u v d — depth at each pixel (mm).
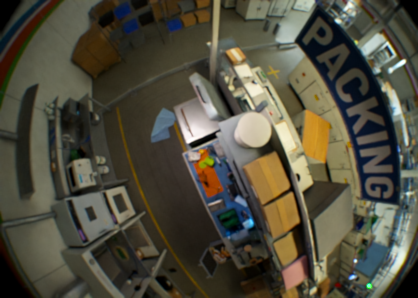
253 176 785
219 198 1575
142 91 2724
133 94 2673
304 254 769
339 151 1897
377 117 180
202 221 2370
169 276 2137
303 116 1921
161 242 2283
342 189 843
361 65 172
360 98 224
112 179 2258
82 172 1383
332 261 2052
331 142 2080
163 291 1315
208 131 1656
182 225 2352
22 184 404
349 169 1705
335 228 759
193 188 2459
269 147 899
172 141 2575
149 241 2098
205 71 2793
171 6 2704
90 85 2699
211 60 1413
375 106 177
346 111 298
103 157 2258
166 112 2650
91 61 2223
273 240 803
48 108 1083
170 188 2453
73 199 1007
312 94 2126
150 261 2020
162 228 2332
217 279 2146
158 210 2386
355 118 269
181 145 2566
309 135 1814
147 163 2511
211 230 2344
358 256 1272
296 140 1682
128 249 1427
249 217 1484
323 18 195
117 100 2562
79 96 2178
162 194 2434
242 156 889
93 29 1848
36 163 804
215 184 1597
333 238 743
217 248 2146
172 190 2448
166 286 1896
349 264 1486
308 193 1210
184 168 2508
